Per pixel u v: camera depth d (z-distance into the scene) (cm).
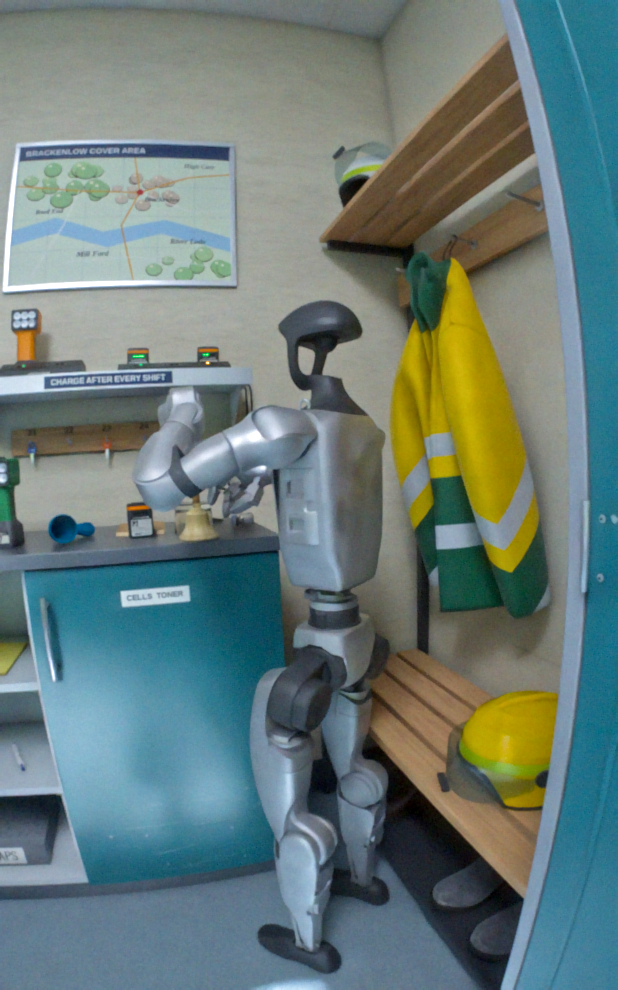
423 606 156.7
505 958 74.5
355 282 151.0
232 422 140.3
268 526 147.9
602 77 27.2
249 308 142.4
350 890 106.2
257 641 107.5
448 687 130.0
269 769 83.1
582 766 36.0
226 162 136.4
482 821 75.3
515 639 117.6
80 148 123.9
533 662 111.2
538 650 109.5
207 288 138.7
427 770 93.0
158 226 132.5
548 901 37.8
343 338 88.4
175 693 103.1
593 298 33.3
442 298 108.2
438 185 108.0
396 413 122.1
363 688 102.8
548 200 35.7
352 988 78.8
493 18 93.4
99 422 132.9
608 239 30.9
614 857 31.3
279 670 84.4
